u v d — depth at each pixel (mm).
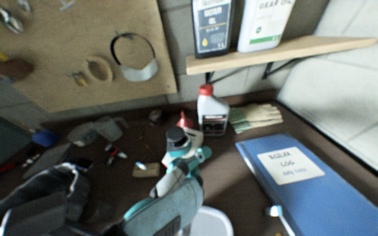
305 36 347
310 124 410
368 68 253
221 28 254
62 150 483
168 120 555
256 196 255
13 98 532
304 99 421
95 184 345
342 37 262
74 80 415
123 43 361
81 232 75
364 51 255
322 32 334
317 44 244
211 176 309
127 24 325
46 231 58
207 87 295
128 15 310
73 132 498
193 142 349
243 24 268
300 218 204
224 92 535
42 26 319
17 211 53
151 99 557
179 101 570
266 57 246
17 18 302
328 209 206
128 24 325
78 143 482
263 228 212
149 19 318
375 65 241
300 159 289
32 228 53
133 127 557
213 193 275
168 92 506
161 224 111
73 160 367
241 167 314
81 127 522
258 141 356
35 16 301
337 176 244
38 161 450
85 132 480
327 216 199
